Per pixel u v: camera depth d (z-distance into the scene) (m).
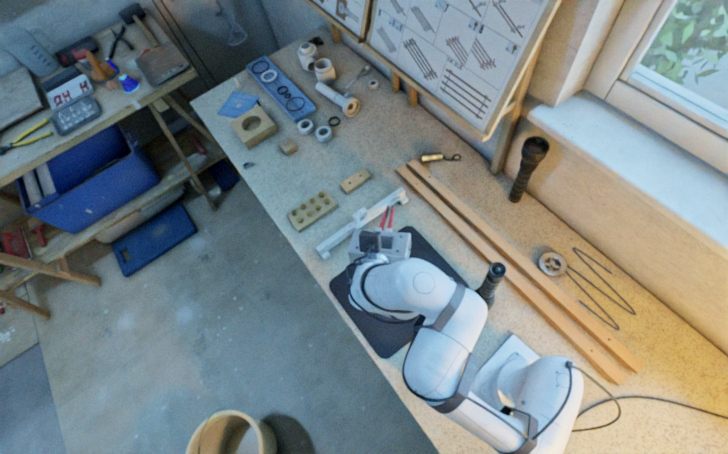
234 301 1.856
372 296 0.638
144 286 1.966
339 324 1.730
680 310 0.840
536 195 1.028
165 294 1.927
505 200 1.036
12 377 1.843
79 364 1.816
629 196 0.768
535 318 0.882
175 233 2.052
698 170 0.682
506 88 0.726
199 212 2.140
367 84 1.321
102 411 1.696
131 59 1.552
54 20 1.578
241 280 1.903
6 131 1.446
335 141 1.220
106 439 1.638
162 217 2.115
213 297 1.882
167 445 1.593
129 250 2.042
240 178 2.213
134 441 1.618
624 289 0.884
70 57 1.615
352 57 1.398
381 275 0.601
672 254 0.766
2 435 1.719
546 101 0.799
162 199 2.102
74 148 1.821
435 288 0.530
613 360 0.819
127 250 2.087
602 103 0.781
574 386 0.555
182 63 1.462
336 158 1.187
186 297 1.902
